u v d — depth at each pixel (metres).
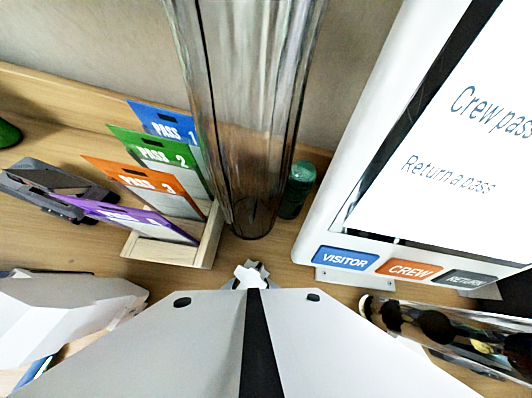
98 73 0.159
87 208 0.087
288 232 0.212
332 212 0.095
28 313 0.072
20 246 0.149
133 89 0.170
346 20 0.108
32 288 0.084
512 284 0.196
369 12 0.103
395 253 0.123
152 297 0.156
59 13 0.122
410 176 0.076
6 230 0.151
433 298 0.222
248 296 0.055
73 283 0.107
